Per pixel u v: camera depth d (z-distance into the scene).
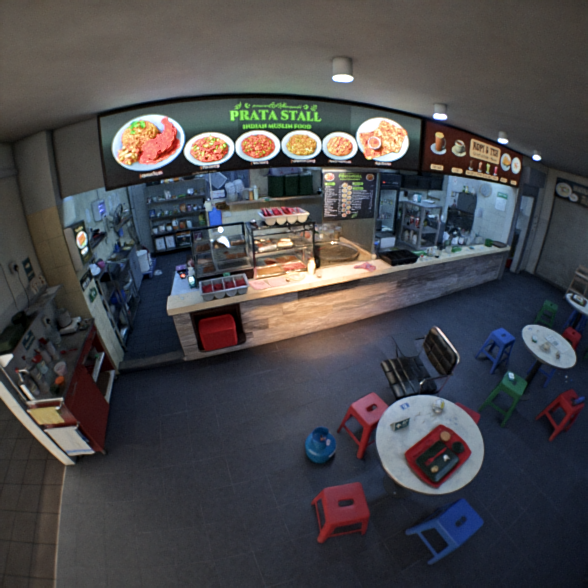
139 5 0.414
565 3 0.196
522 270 5.496
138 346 3.230
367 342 3.360
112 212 3.927
